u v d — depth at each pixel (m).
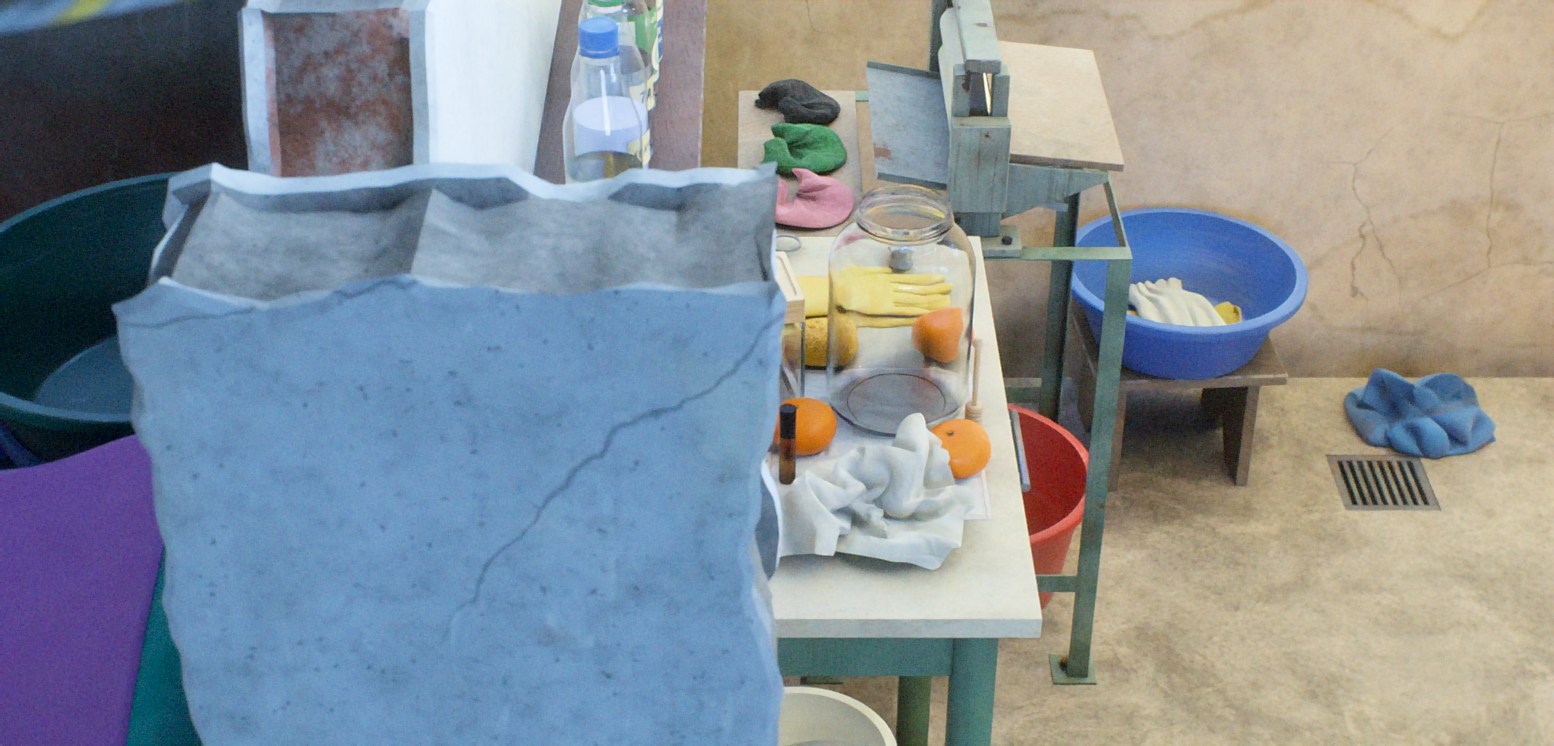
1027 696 3.216
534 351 1.123
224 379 1.133
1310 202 3.699
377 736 1.266
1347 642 3.315
